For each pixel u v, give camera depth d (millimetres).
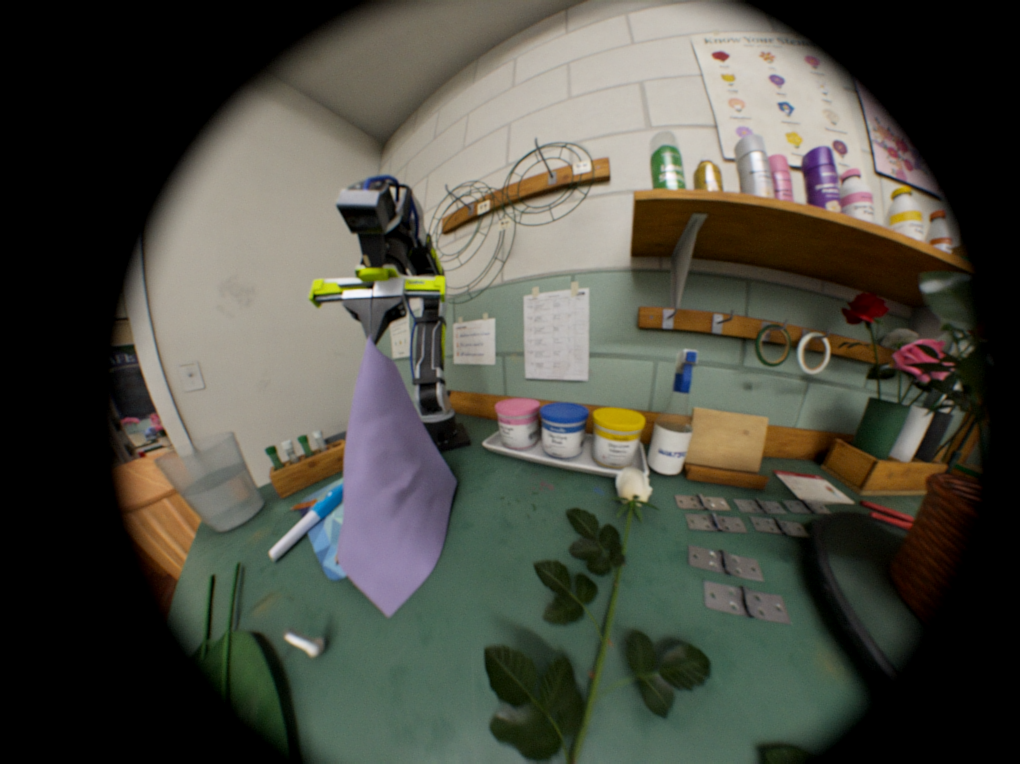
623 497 236
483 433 522
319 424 640
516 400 474
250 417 340
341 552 113
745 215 145
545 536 217
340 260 585
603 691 62
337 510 191
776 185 128
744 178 141
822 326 217
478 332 569
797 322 247
